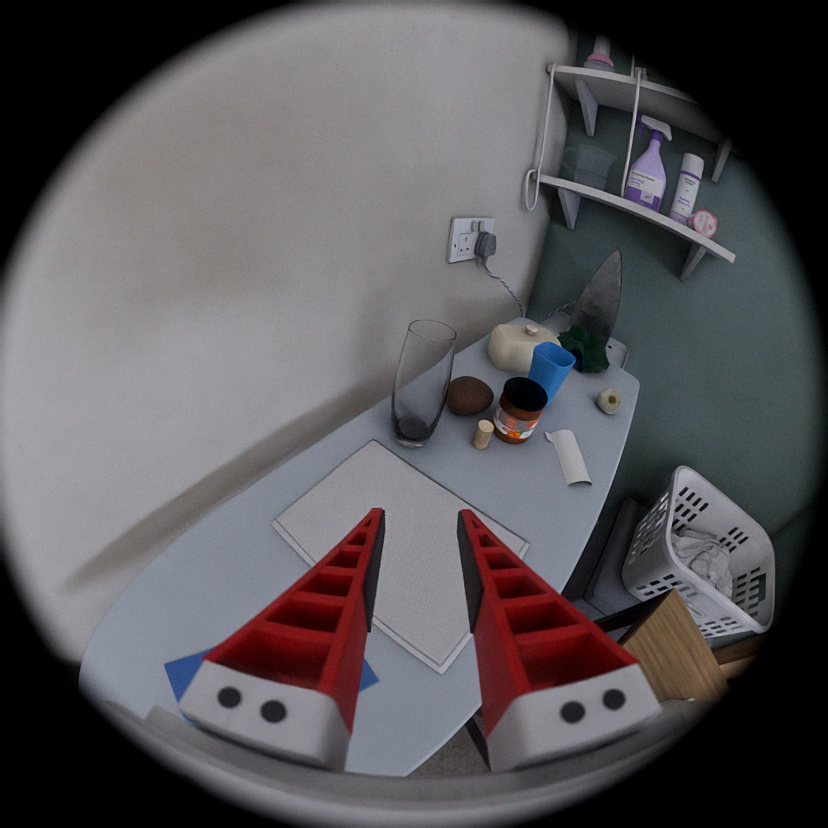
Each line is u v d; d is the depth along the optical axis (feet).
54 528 0.588
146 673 0.519
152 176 0.459
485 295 2.253
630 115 1.226
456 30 0.618
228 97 0.444
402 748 0.518
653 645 1.020
